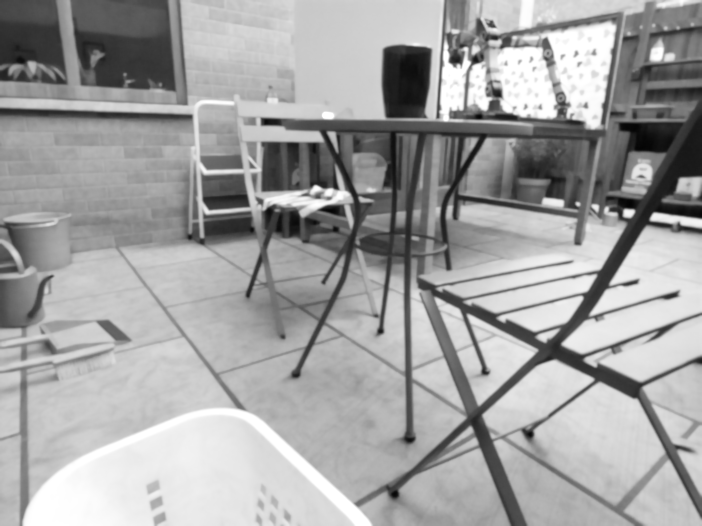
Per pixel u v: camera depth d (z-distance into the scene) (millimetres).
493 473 590
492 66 2081
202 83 2673
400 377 1264
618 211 4044
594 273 803
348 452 960
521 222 3644
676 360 458
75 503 596
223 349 1406
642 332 526
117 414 1070
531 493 854
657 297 652
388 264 1329
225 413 733
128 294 1863
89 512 613
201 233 2669
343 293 1929
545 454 962
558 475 904
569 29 2757
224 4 2636
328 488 581
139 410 1087
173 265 2281
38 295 1460
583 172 4341
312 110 1754
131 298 1819
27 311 1529
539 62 2949
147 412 1081
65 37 2241
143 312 1681
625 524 786
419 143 891
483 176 4529
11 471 878
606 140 4126
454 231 3239
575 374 1294
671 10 3550
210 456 732
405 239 1030
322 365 1321
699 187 3422
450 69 3296
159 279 2060
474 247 2775
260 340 1473
